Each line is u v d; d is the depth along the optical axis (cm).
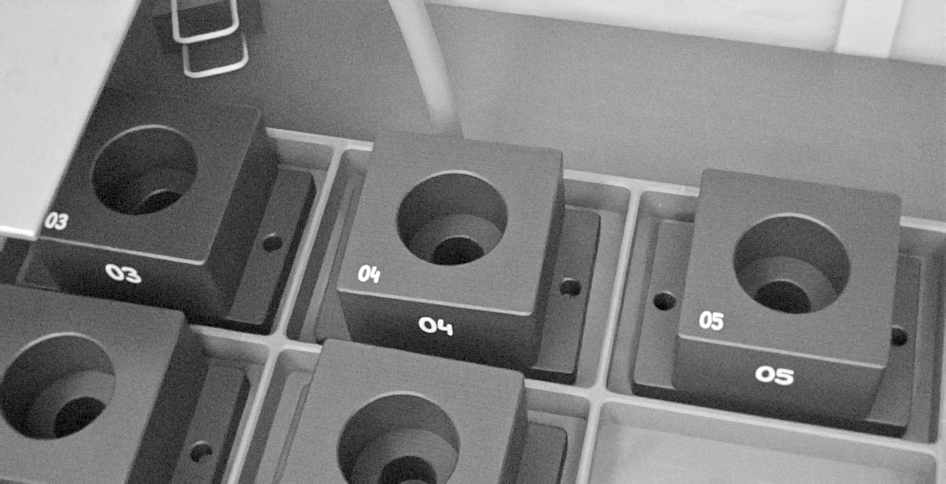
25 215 30.1
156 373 35.3
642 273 40.1
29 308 36.5
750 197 36.9
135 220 37.7
